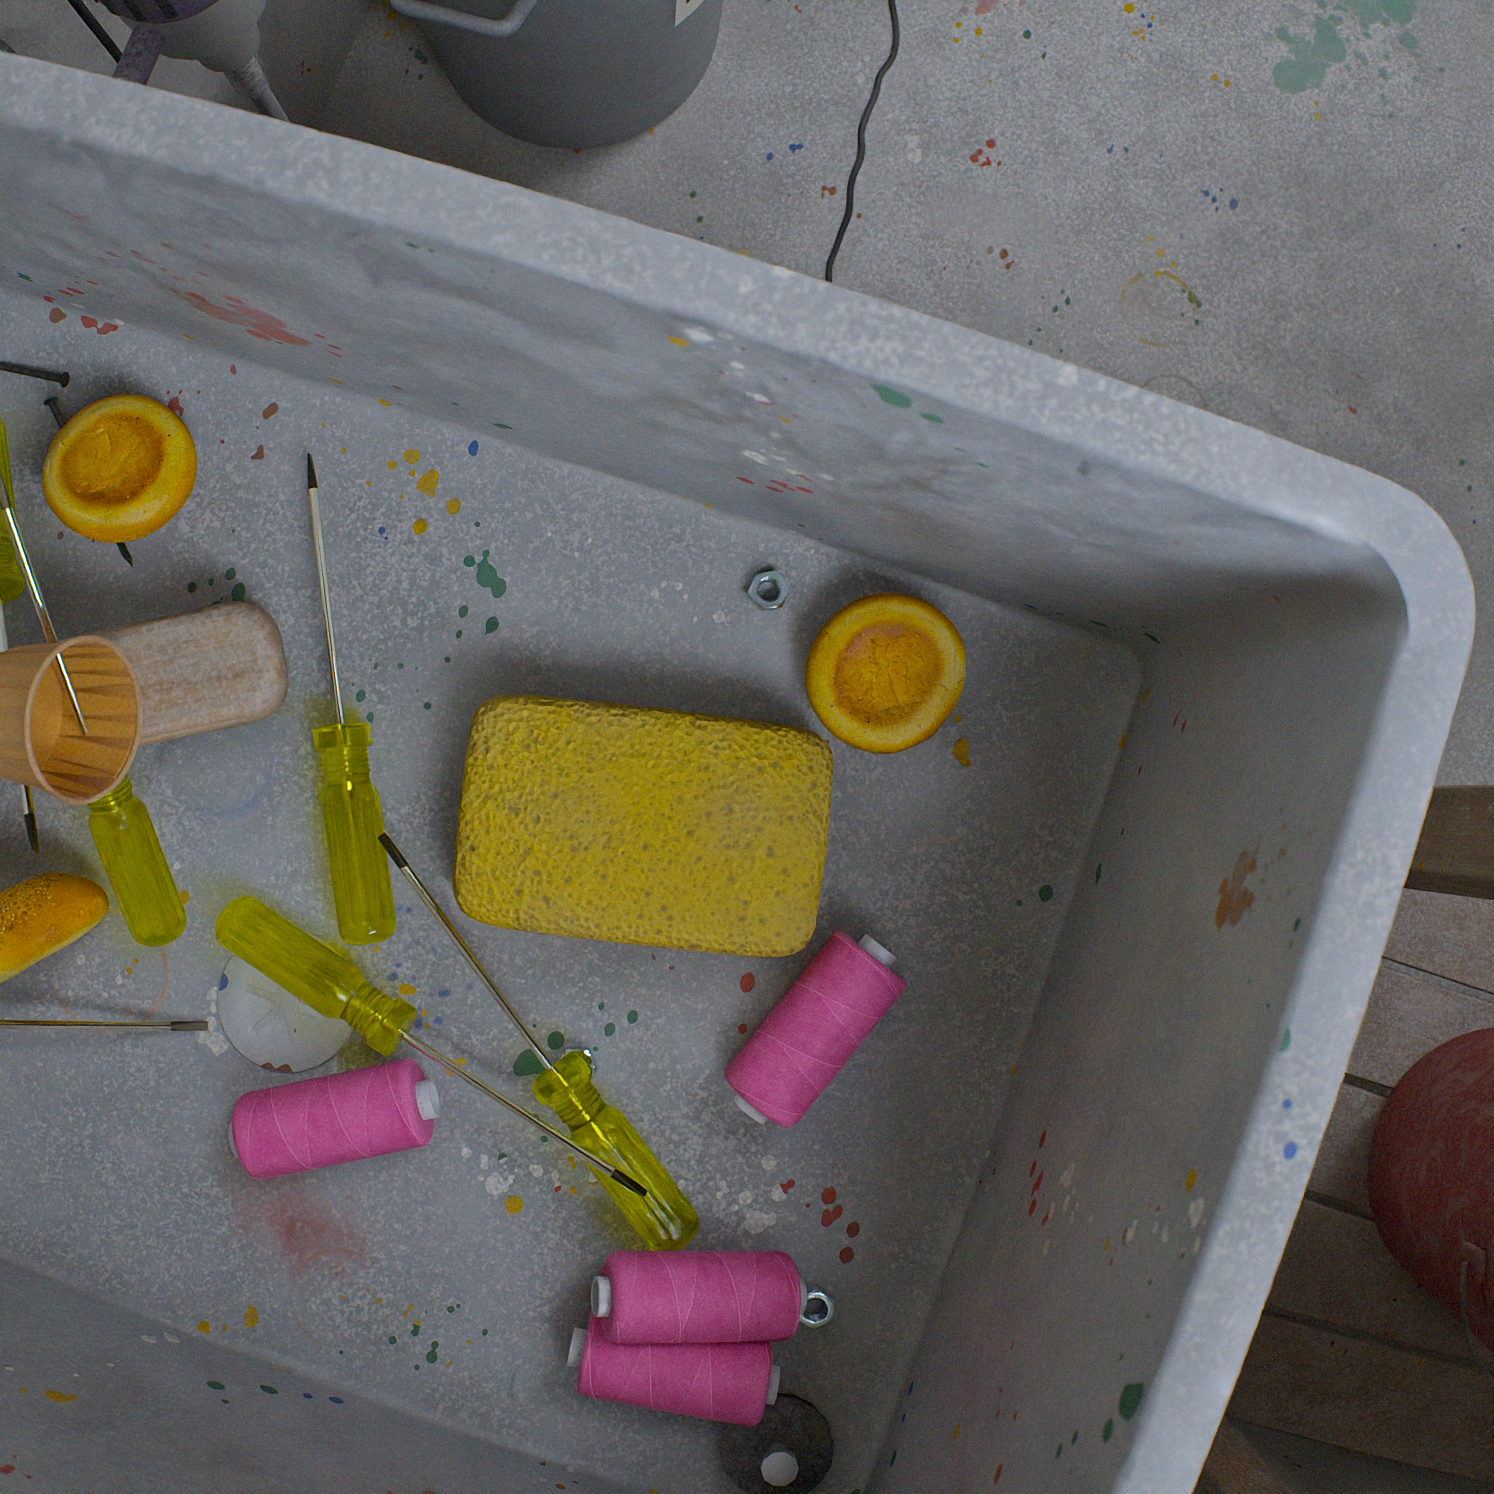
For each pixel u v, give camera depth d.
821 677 0.645
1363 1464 1.211
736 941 0.615
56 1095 0.668
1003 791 0.675
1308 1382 1.068
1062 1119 0.573
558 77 1.139
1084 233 1.307
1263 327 1.304
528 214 0.414
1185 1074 0.463
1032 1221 0.565
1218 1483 0.805
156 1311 0.663
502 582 0.679
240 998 0.669
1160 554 0.497
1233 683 0.544
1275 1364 1.069
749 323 0.412
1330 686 0.449
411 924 0.672
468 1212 0.666
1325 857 0.413
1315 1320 1.266
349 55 1.313
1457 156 1.312
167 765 0.675
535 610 0.678
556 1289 0.665
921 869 0.673
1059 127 1.311
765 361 0.431
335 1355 0.663
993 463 0.458
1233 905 0.472
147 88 0.415
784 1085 0.626
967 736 0.676
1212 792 0.528
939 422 0.434
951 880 0.673
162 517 0.650
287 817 0.674
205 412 0.682
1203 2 1.317
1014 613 0.677
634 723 0.618
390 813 0.674
